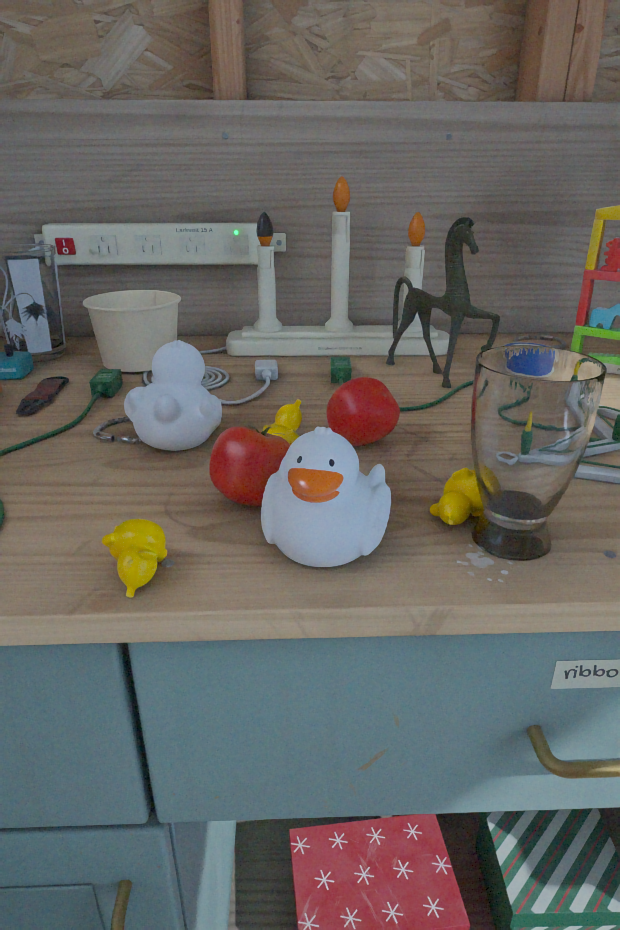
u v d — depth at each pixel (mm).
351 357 825
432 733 427
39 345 790
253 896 880
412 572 398
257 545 425
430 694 411
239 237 833
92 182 828
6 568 401
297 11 845
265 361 750
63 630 364
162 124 801
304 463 372
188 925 552
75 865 476
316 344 820
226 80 801
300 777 442
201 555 414
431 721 422
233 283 892
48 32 845
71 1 831
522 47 867
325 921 771
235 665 394
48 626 362
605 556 414
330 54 868
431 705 416
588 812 874
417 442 579
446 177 841
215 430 604
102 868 479
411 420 628
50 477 515
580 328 766
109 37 850
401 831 875
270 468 441
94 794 442
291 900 876
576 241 884
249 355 825
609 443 551
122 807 449
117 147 811
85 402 672
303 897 796
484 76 886
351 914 779
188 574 395
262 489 444
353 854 846
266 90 884
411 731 426
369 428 539
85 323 909
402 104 802
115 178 827
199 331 920
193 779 439
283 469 429
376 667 399
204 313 909
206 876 659
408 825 883
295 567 402
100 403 669
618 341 899
